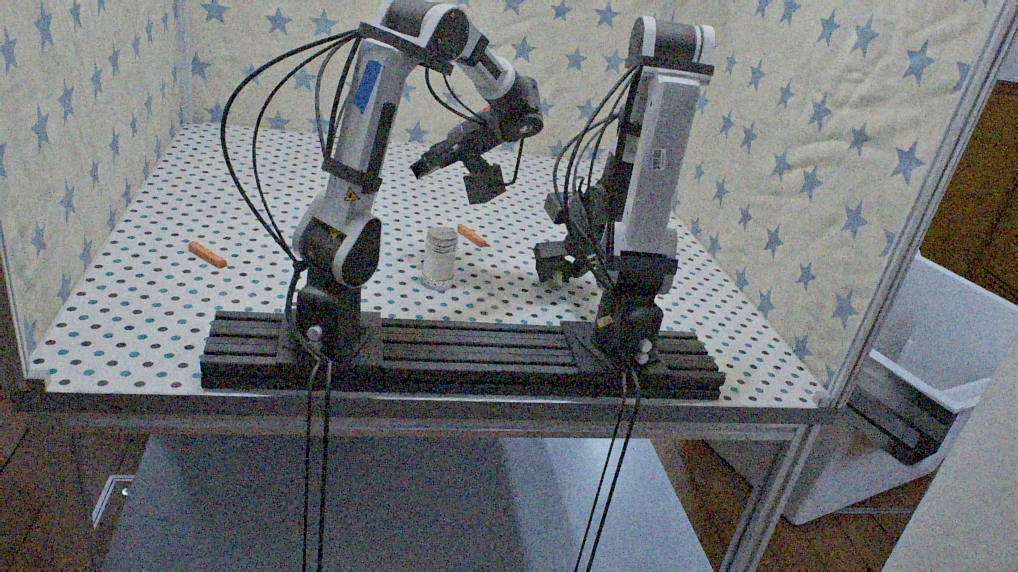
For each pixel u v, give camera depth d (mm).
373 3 1661
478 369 974
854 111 1110
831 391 1101
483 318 1166
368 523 1390
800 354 1209
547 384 1011
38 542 1511
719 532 1842
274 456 1501
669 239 982
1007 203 3037
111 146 1191
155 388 903
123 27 1220
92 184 1111
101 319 1006
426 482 1505
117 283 1088
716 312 1308
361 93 846
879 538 1914
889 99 1039
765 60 1356
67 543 1010
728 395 1087
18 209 862
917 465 1581
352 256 878
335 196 885
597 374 1004
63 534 993
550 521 1467
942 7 953
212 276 1147
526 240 1444
